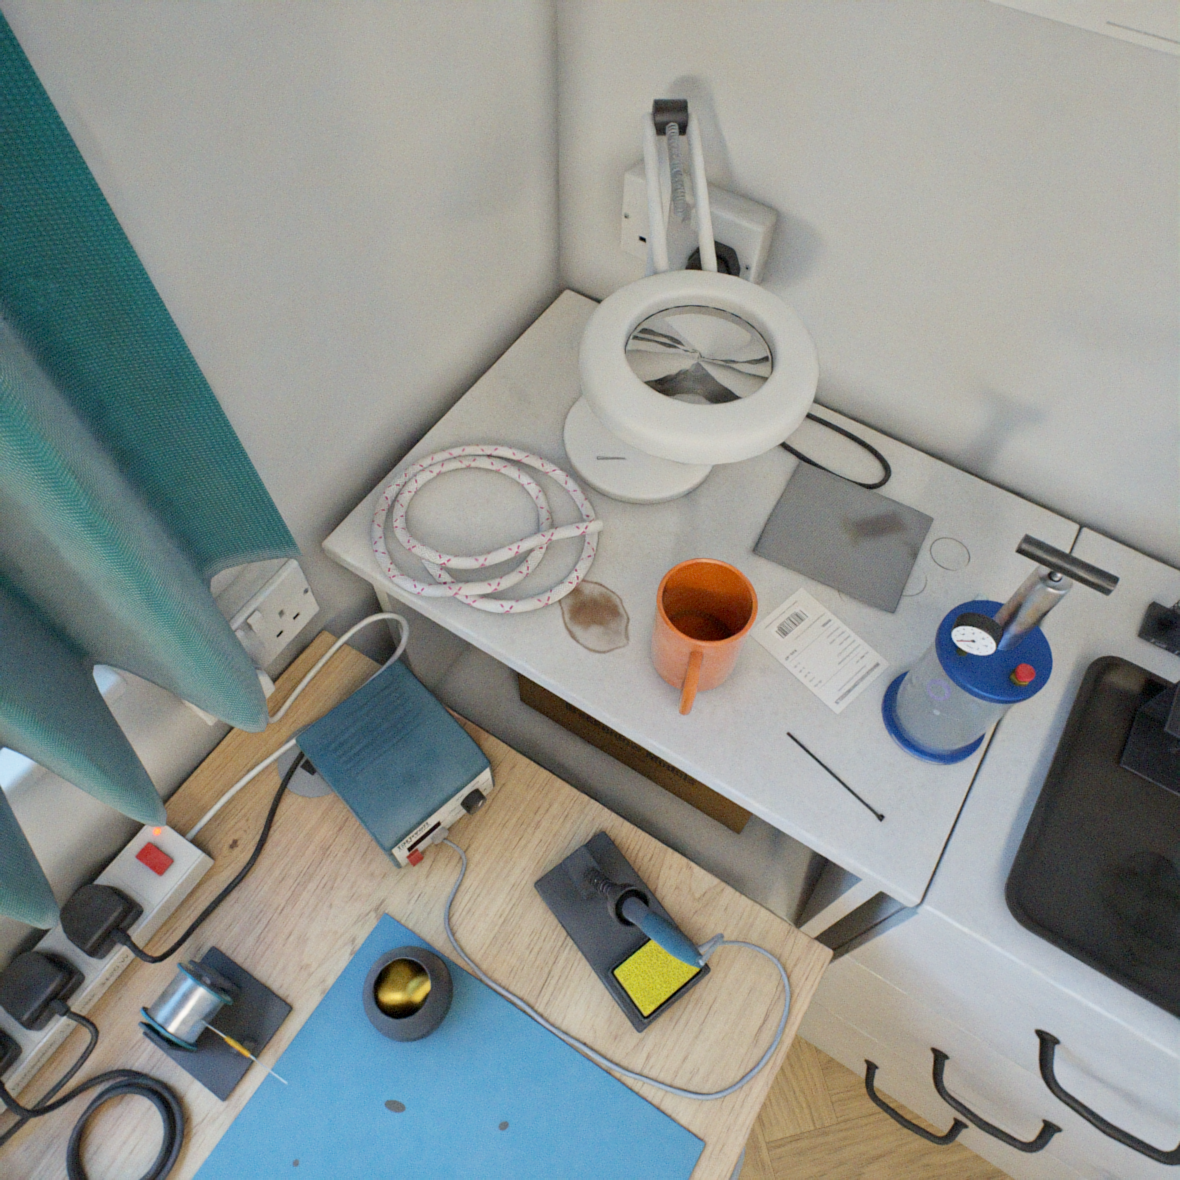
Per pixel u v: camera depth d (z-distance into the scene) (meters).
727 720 0.745
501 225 0.868
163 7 0.477
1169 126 0.594
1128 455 0.793
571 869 0.757
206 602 0.524
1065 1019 0.715
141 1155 0.679
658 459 0.859
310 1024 0.725
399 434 0.892
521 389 0.929
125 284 0.425
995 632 0.599
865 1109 1.349
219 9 0.505
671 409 0.507
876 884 0.692
